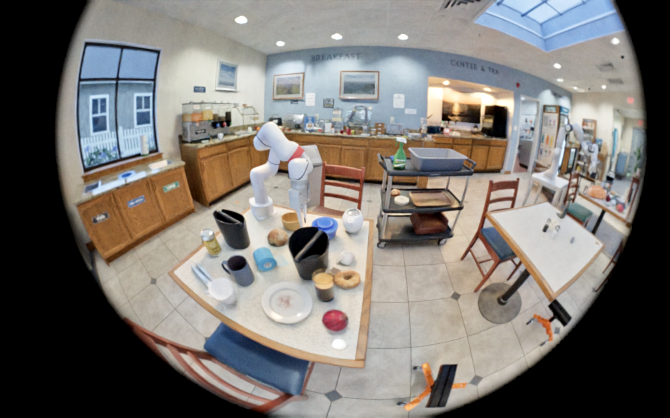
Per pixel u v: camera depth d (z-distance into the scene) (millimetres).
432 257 1207
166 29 999
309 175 2077
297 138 3044
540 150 2633
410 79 3179
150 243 593
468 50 2578
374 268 1155
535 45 1369
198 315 304
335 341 204
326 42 3065
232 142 2142
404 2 1566
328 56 3352
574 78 1362
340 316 261
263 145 709
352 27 2397
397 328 547
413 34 2437
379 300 813
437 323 514
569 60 1026
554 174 916
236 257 390
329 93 3474
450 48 2711
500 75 2775
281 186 2690
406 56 3122
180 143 1576
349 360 140
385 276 1055
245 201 2036
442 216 1445
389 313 685
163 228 885
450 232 1310
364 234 726
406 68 3159
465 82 3045
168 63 1225
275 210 858
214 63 2104
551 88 2396
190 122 1546
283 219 738
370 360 314
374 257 1293
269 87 3675
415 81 3168
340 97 3421
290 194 623
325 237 548
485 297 565
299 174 639
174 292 345
